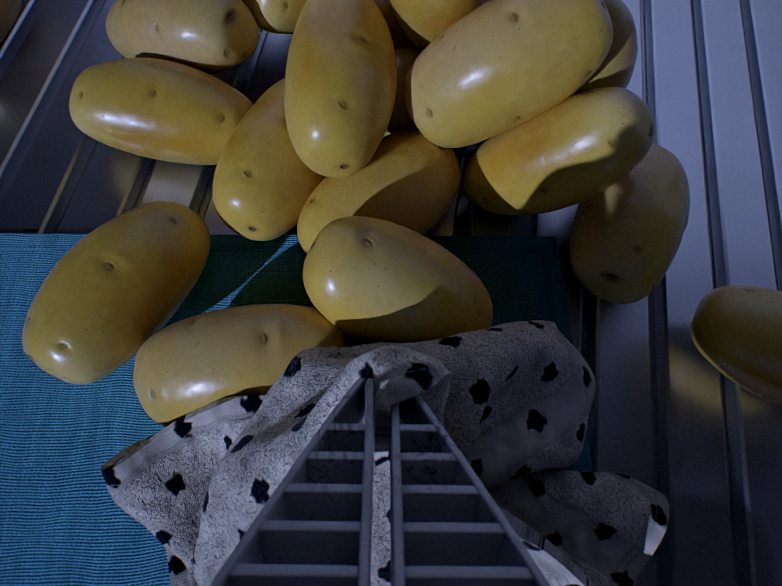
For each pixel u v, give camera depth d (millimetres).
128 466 213
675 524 259
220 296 288
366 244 221
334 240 219
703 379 288
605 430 275
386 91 247
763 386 255
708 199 347
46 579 234
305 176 271
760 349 248
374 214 259
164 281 244
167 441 221
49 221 305
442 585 97
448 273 238
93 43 353
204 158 296
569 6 225
